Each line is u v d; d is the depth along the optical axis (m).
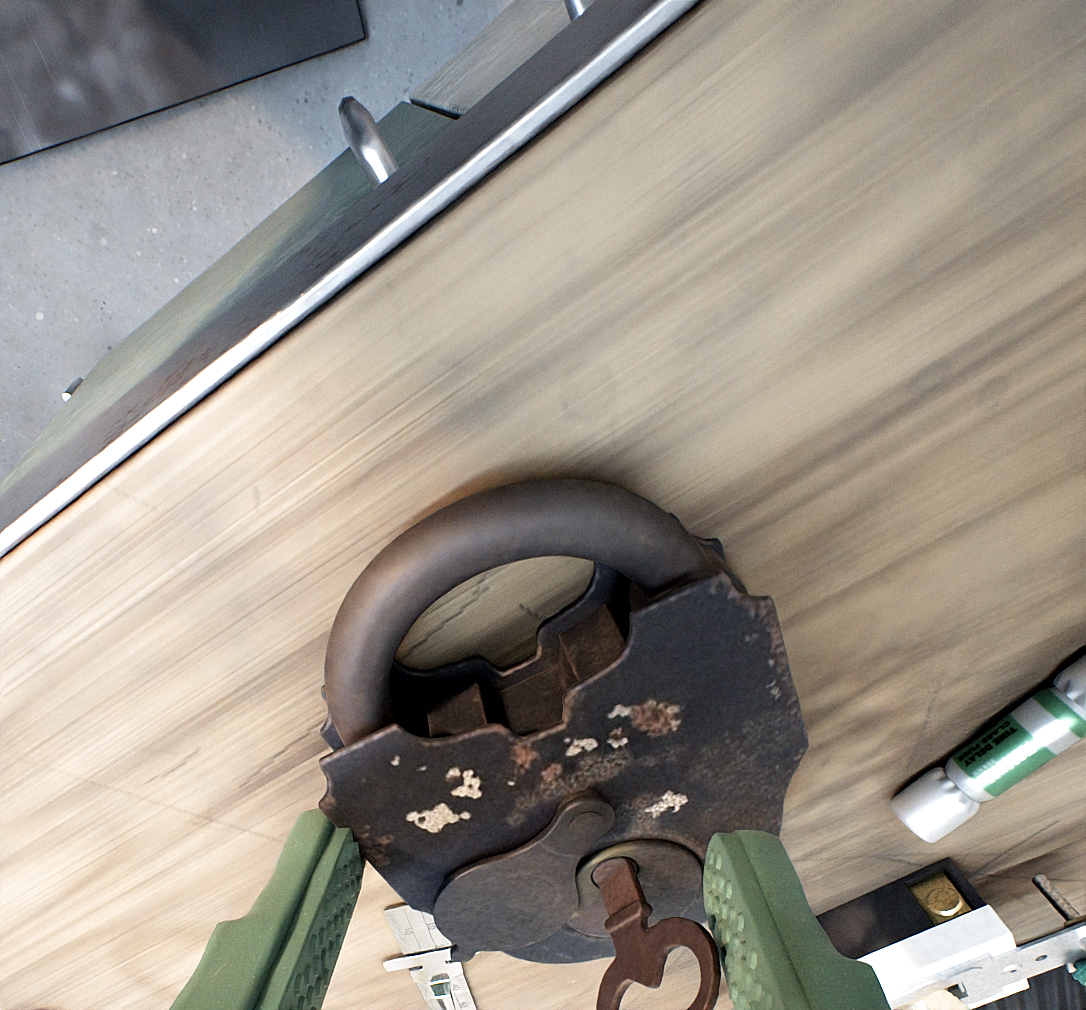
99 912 0.179
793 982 0.103
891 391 0.118
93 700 0.140
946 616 0.149
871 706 0.162
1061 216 0.105
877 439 0.123
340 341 0.106
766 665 0.123
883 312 0.111
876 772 0.177
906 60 0.093
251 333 0.105
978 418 0.123
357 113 0.235
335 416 0.112
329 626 0.135
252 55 0.725
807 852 0.194
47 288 0.838
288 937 0.111
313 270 0.107
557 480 0.111
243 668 0.139
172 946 0.191
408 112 0.567
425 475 0.119
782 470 0.125
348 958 0.202
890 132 0.097
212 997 0.100
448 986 0.210
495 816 0.139
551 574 0.133
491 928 0.155
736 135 0.095
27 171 0.773
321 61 0.742
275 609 0.132
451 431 0.115
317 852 0.130
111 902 0.178
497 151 0.094
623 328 0.108
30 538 0.120
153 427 0.111
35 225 0.801
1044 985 0.248
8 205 0.789
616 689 0.123
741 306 0.108
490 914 0.152
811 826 0.187
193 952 0.193
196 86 0.734
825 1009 0.098
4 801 0.154
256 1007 0.099
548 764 0.132
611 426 0.117
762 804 0.145
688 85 0.092
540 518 0.109
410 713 0.148
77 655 0.134
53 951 0.187
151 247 0.823
